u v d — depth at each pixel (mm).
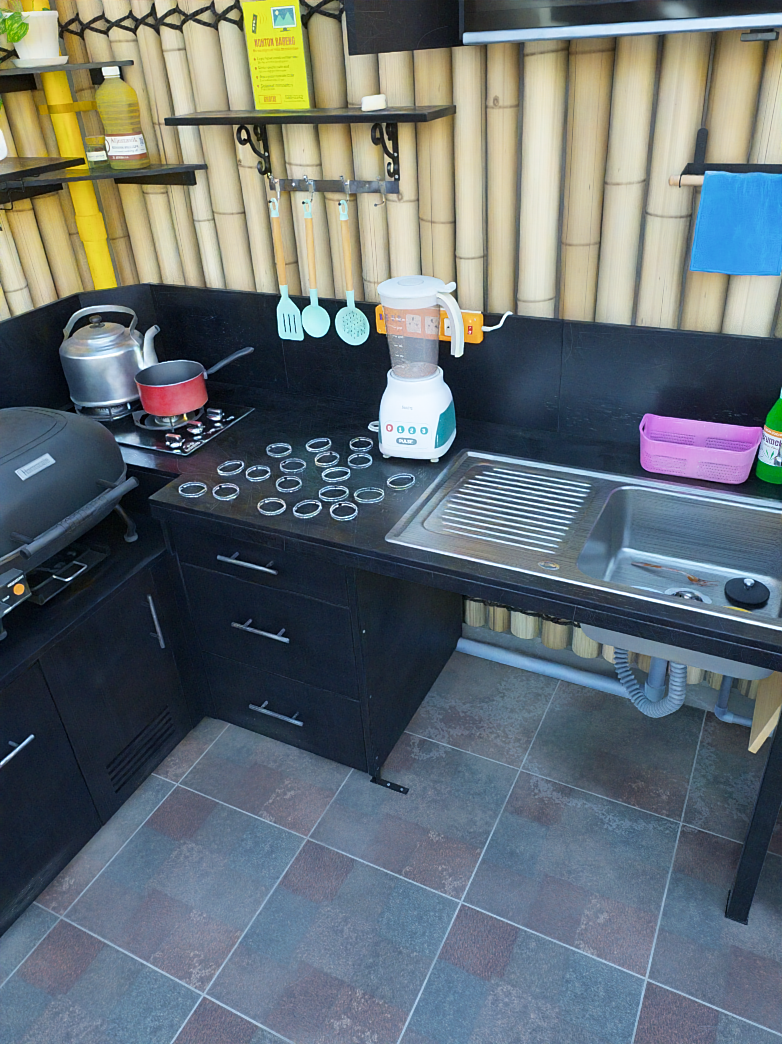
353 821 1949
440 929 1703
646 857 1819
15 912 1733
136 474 1990
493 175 1784
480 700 2271
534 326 1875
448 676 2362
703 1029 1507
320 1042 1527
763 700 1523
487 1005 1566
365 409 2177
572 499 1721
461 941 1678
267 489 1825
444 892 1775
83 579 1823
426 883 1796
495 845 1869
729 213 1524
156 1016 1585
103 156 2109
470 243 1883
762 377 1702
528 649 2442
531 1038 1511
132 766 2001
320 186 1969
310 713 2009
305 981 1626
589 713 2204
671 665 1755
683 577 1735
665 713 1837
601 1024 1524
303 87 1778
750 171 1544
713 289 1696
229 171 2091
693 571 1750
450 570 1520
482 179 1819
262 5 1731
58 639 1663
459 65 1698
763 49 1478
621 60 1567
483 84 1722
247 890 1808
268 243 2158
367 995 1596
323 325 2131
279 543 1700
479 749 2118
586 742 2117
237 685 2093
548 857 1834
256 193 2085
